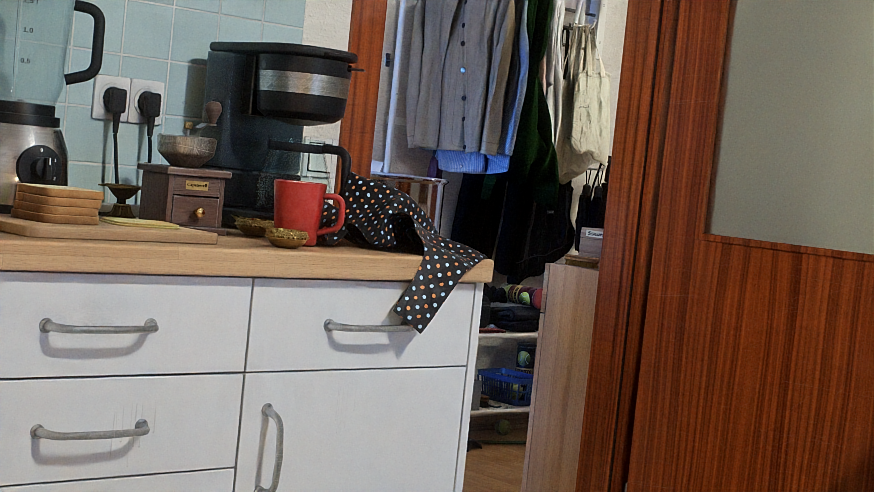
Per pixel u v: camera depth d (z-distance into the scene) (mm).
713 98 3492
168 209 2300
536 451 4021
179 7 2670
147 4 2624
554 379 3981
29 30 2228
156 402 2053
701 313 3504
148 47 2636
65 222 2014
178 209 2307
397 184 3738
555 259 5914
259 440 2184
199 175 2318
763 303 3388
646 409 3606
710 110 3497
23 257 1866
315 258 2190
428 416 2416
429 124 5225
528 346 5823
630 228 3666
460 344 2448
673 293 3561
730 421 3440
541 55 5189
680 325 3544
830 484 3259
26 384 1913
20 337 1900
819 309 3289
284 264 2151
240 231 2520
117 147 2574
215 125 2456
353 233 2447
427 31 5212
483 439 5704
